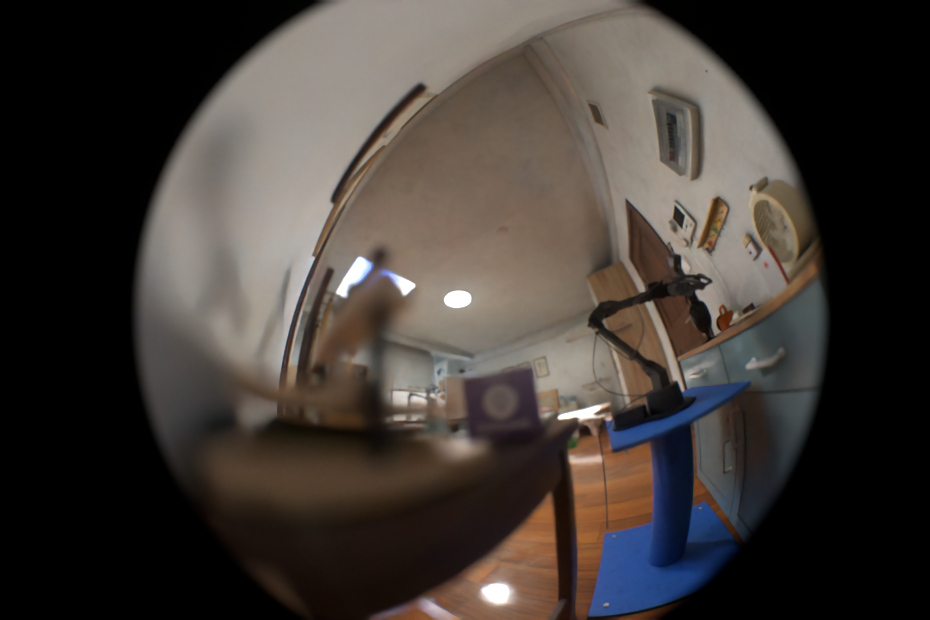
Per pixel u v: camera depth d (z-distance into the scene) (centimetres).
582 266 307.0
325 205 32.9
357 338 16.0
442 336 492.8
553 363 486.6
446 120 109.4
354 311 12.2
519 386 29.3
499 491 11.6
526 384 29.1
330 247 199.0
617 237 201.9
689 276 40.5
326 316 37.6
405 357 509.7
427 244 232.7
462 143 130.7
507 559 43.4
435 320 412.7
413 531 5.7
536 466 17.1
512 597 18.5
